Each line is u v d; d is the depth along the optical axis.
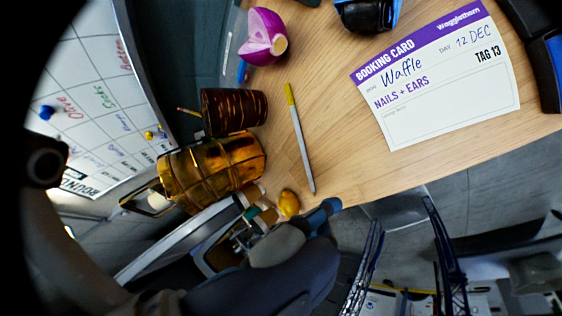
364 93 0.072
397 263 1.235
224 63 0.088
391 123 0.075
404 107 0.059
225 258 1.721
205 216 0.484
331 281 0.053
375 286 2.044
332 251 0.054
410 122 0.063
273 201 0.336
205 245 0.988
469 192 0.369
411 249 0.972
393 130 0.077
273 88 0.118
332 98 0.093
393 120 0.072
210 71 0.112
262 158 0.217
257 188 0.302
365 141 0.102
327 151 0.137
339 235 1.710
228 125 0.116
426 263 0.889
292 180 0.215
